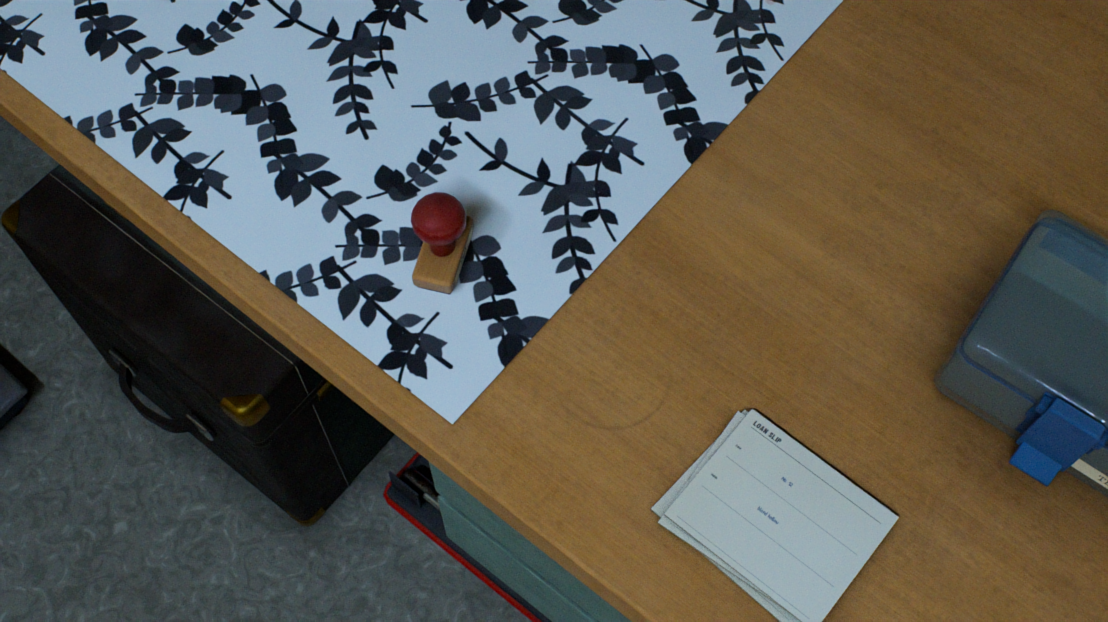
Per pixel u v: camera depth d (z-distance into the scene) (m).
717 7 0.850
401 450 1.614
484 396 0.718
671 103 0.812
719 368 0.728
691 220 0.773
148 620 1.508
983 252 0.766
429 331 0.735
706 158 0.795
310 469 1.440
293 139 0.795
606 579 0.670
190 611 1.514
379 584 1.534
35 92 0.811
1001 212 0.780
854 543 0.675
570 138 0.798
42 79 0.816
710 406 0.717
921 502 0.692
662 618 0.661
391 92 0.813
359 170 0.785
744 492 0.687
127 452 1.606
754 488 0.689
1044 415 0.646
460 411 0.712
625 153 0.794
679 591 0.668
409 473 1.432
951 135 0.806
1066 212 0.781
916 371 0.729
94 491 1.582
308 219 0.768
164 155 0.789
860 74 0.828
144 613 1.512
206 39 0.832
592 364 0.728
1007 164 0.797
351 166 0.787
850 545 0.674
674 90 0.817
